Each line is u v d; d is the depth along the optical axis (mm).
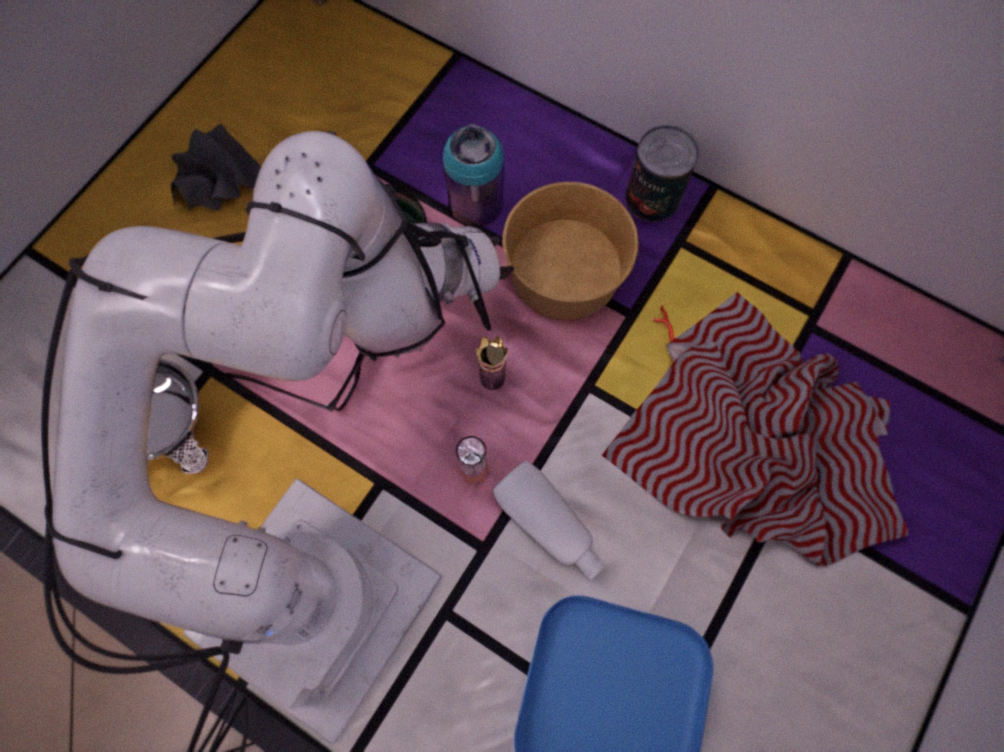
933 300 927
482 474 837
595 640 799
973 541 832
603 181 985
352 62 1051
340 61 1051
